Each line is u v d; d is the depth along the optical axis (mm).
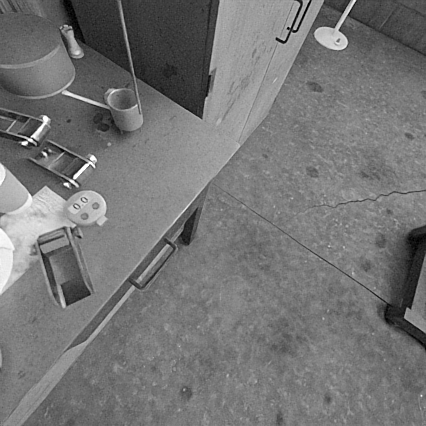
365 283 1223
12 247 331
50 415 860
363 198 1444
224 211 1286
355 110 1767
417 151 1674
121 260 353
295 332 1083
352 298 1182
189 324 1040
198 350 1004
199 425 903
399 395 1033
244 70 664
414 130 1761
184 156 444
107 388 913
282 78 1213
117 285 339
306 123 1644
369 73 1982
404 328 1113
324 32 2096
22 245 341
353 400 1003
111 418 879
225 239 1221
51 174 395
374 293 1208
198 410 922
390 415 998
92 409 882
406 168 1593
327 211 1372
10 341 296
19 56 395
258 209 1318
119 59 641
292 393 985
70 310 318
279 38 720
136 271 460
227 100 698
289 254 1233
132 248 363
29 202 359
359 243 1313
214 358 1000
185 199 408
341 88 1852
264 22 577
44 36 423
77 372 921
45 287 326
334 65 1964
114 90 393
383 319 1159
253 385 978
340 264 1248
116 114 389
